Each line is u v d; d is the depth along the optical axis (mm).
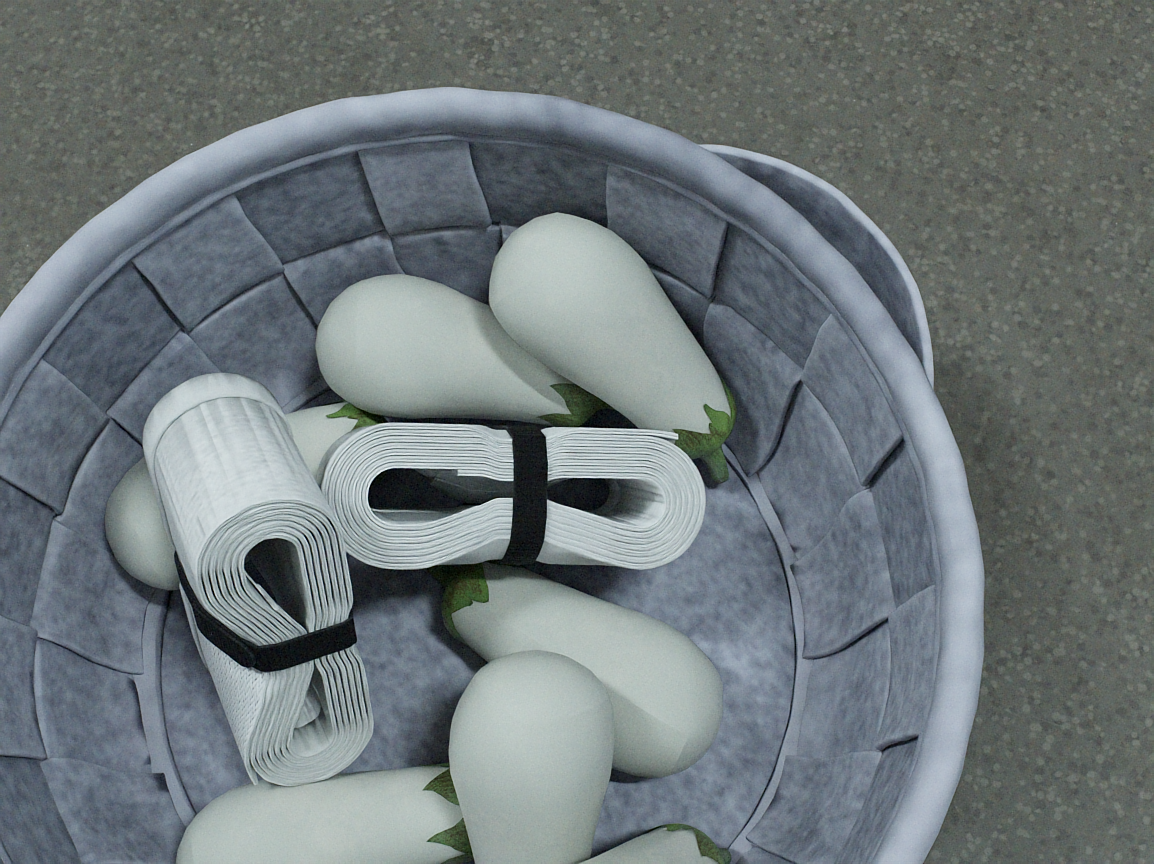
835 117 835
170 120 846
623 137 615
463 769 589
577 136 623
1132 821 687
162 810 683
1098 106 834
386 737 707
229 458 566
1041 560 736
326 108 621
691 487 646
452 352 689
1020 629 723
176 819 686
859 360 612
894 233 806
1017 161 822
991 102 836
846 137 830
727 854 671
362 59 857
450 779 654
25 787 596
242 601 567
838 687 686
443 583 714
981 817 690
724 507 745
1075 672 714
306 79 853
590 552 634
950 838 687
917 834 505
